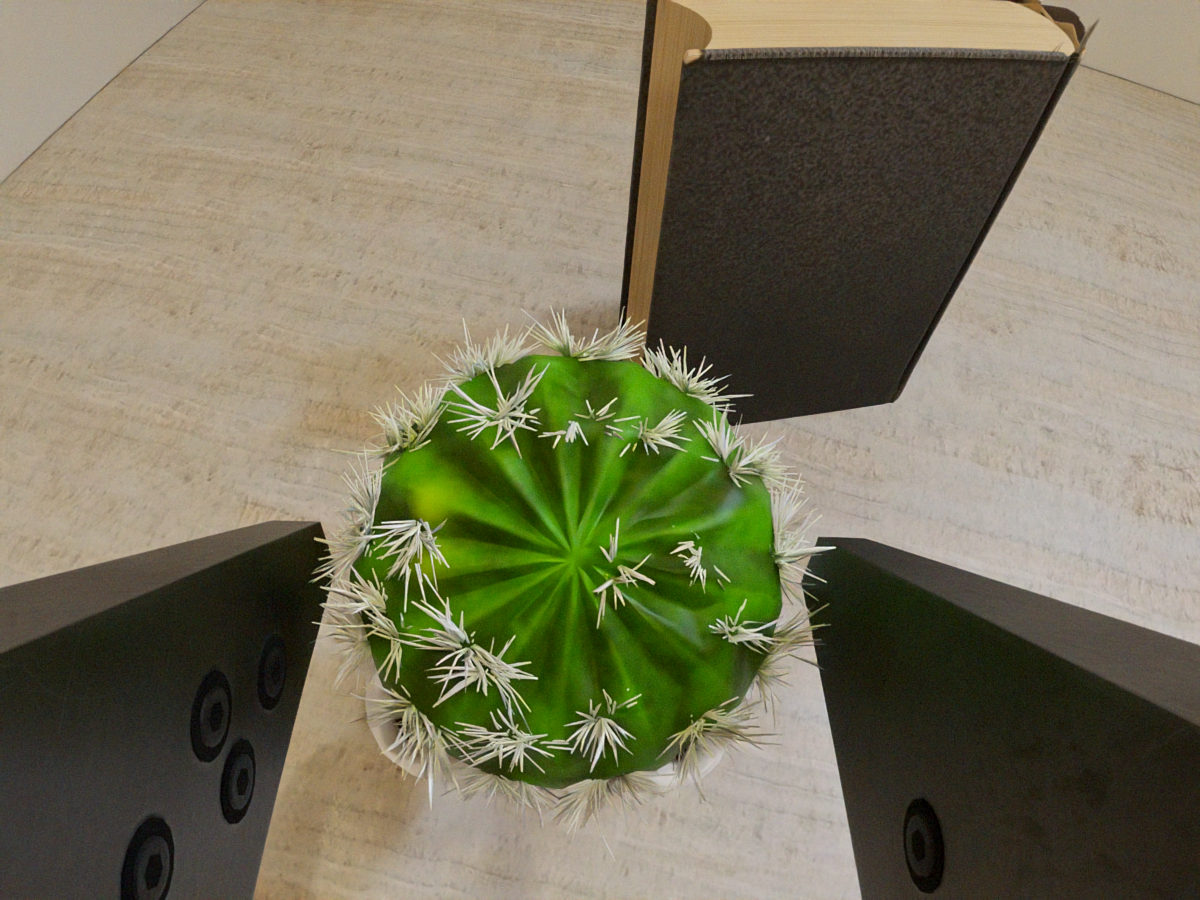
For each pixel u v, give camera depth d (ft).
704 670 0.268
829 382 1.204
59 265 1.370
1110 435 1.298
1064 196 1.669
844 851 0.914
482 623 0.255
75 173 1.519
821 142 0.803
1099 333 1.434
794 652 1.055
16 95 1.461
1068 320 1.447
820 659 0.319
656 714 0.266
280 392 1.239
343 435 1.202
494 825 0.910
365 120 1.647
